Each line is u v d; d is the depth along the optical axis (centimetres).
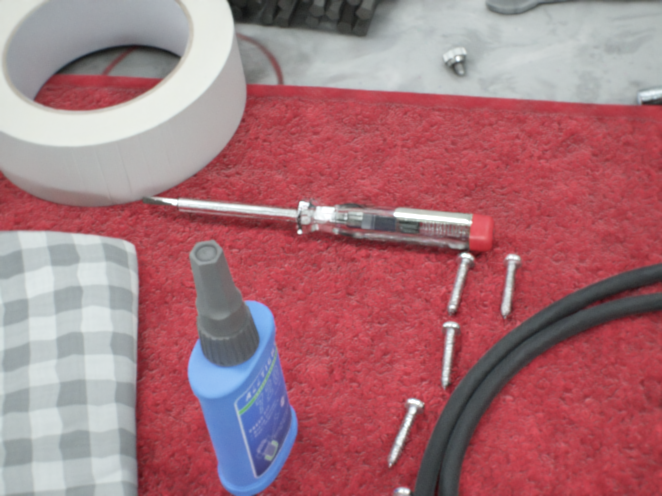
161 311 58.8
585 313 55.6
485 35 67.1
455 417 53.6
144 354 57.6
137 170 61.3
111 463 53.1
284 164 62.9
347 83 66.1
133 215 62.1
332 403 55.2
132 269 58.6
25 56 65.6
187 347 57.6
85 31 67.6
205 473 54.0
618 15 67.0
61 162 60.7
